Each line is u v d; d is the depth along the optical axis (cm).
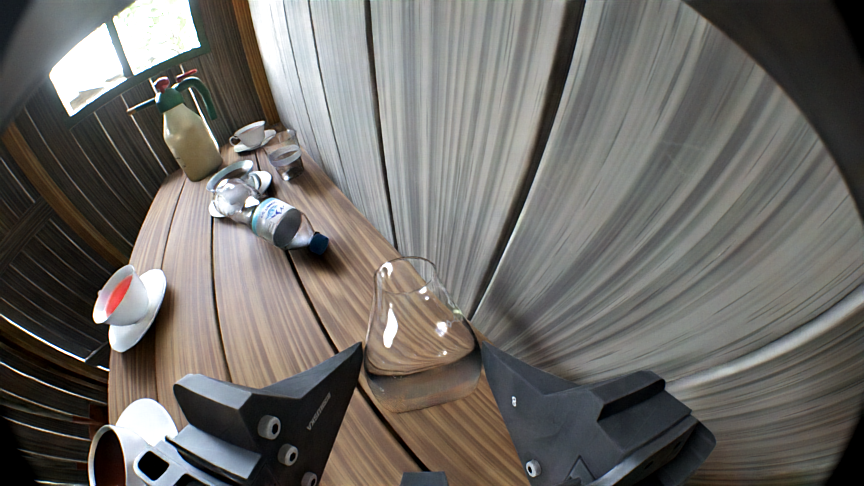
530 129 7.7
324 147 32.5
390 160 17.8
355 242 29.0
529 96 7.0
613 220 6.7
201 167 40.8
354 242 29.0
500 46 6.5
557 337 12.3
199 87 32.5
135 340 13.2
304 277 24.8
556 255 9.7
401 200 20.0
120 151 31.1
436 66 9.2
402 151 15.7
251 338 18.7
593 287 8.7
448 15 7.1
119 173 33.4
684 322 5.4
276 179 40.3
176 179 44.4
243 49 47.5
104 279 37.1
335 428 6.7
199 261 24.9
